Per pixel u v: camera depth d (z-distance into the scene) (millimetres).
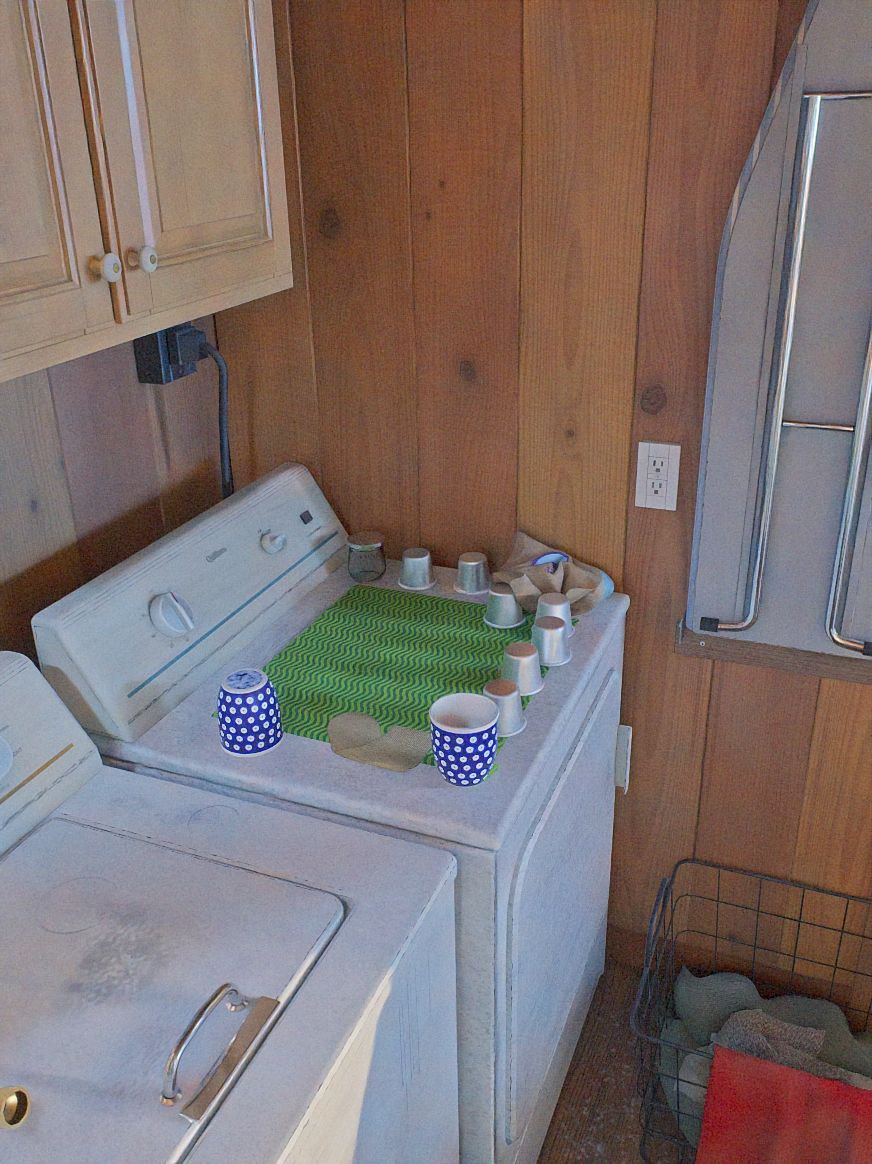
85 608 1435
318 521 1931
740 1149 1680
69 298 1181
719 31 1490
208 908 1126
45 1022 990
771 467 1621
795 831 1959
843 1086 1551
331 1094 944
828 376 1563
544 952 1537
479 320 1797
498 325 1788
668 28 1513
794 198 1485
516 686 1422
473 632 1695
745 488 1678
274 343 1970
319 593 1848
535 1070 1597
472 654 1629
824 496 1635
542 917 1490
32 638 1659
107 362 1733
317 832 1245
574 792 1579
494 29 1603
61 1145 873
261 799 1360
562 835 1540
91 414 1714
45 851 1218
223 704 1370
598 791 1768
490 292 1770
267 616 1729
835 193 1463
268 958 1058
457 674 1573
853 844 1924
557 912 1585
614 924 2216
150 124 1269
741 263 1546
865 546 1642
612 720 1799
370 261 1831
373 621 1742
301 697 1524
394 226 1789
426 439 1927
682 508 1793
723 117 1531
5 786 1244
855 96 1388
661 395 1729
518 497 1903
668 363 1704
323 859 1200
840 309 1520
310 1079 931
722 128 1538
